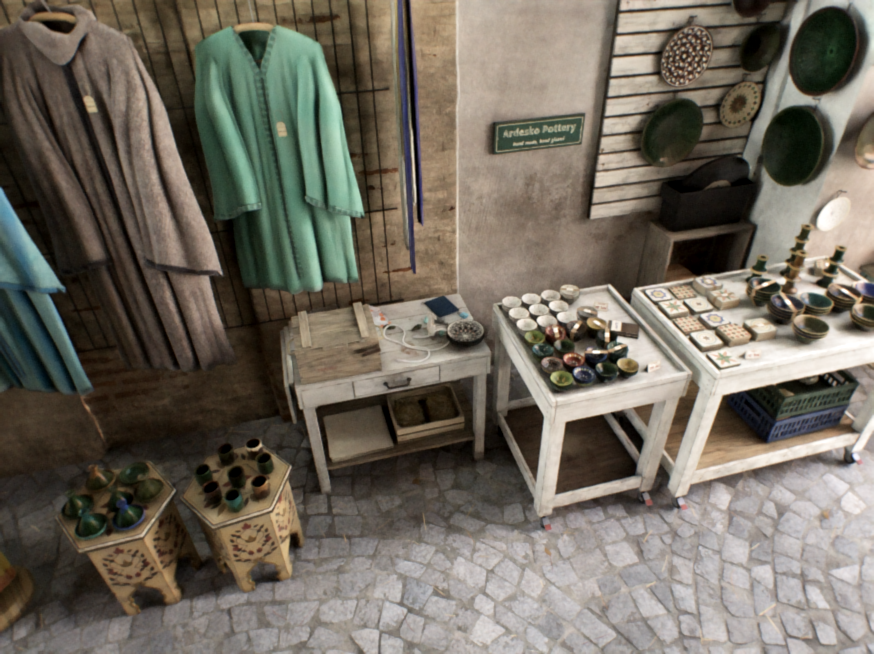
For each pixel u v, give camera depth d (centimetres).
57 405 288.7
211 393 317.3
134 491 230.2
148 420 317.3
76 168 211.6
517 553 265.9
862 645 232.4
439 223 284.2
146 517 224.1
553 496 263.9
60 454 305.9
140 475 226.8
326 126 217.6
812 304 262.3
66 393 258.7
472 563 262.5
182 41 221.0
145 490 227.1
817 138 275.5
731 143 314.7
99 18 210.4
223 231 257.6
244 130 219.5
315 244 251.3
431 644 234.9
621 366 237.5
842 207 289.8
